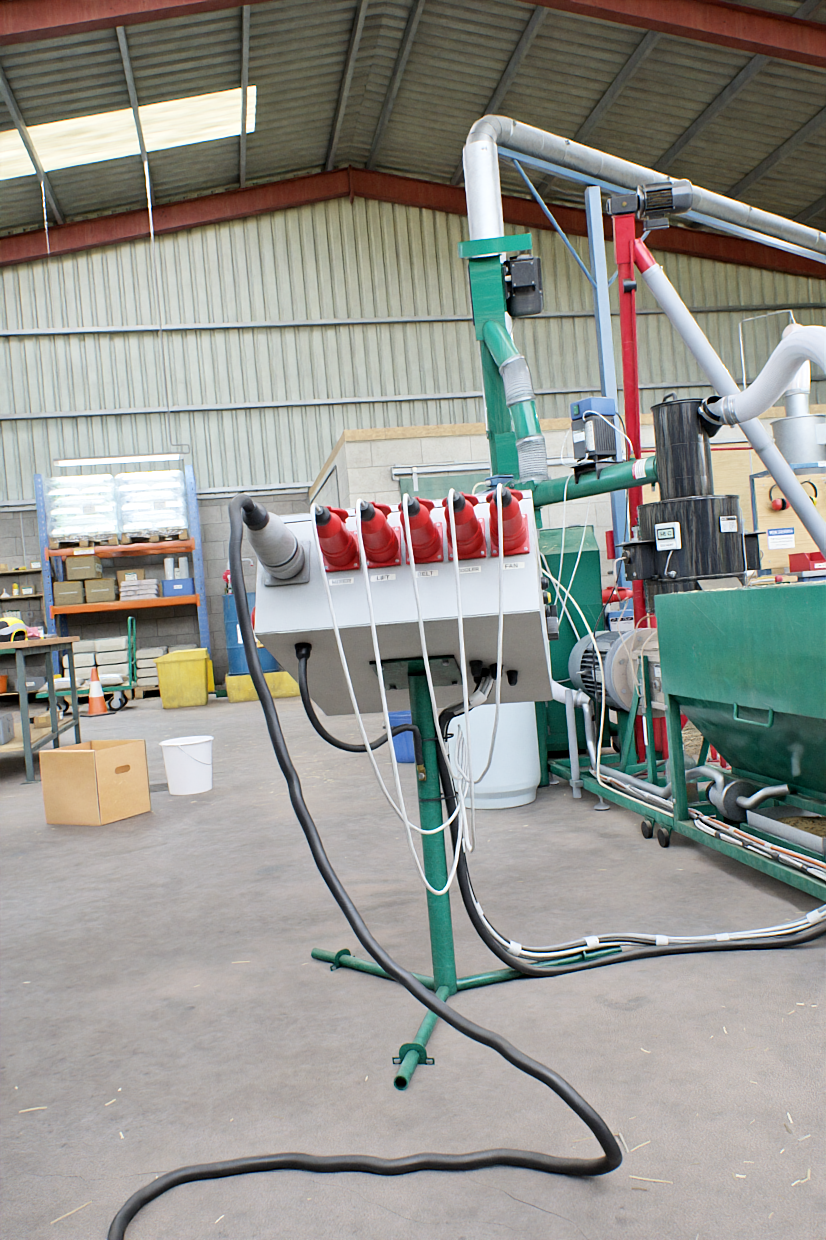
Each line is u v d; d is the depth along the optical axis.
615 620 4.938
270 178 14.295
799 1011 1.923
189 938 2.700
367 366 14.554
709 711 2.954
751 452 8.757
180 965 2.490
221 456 14.162
